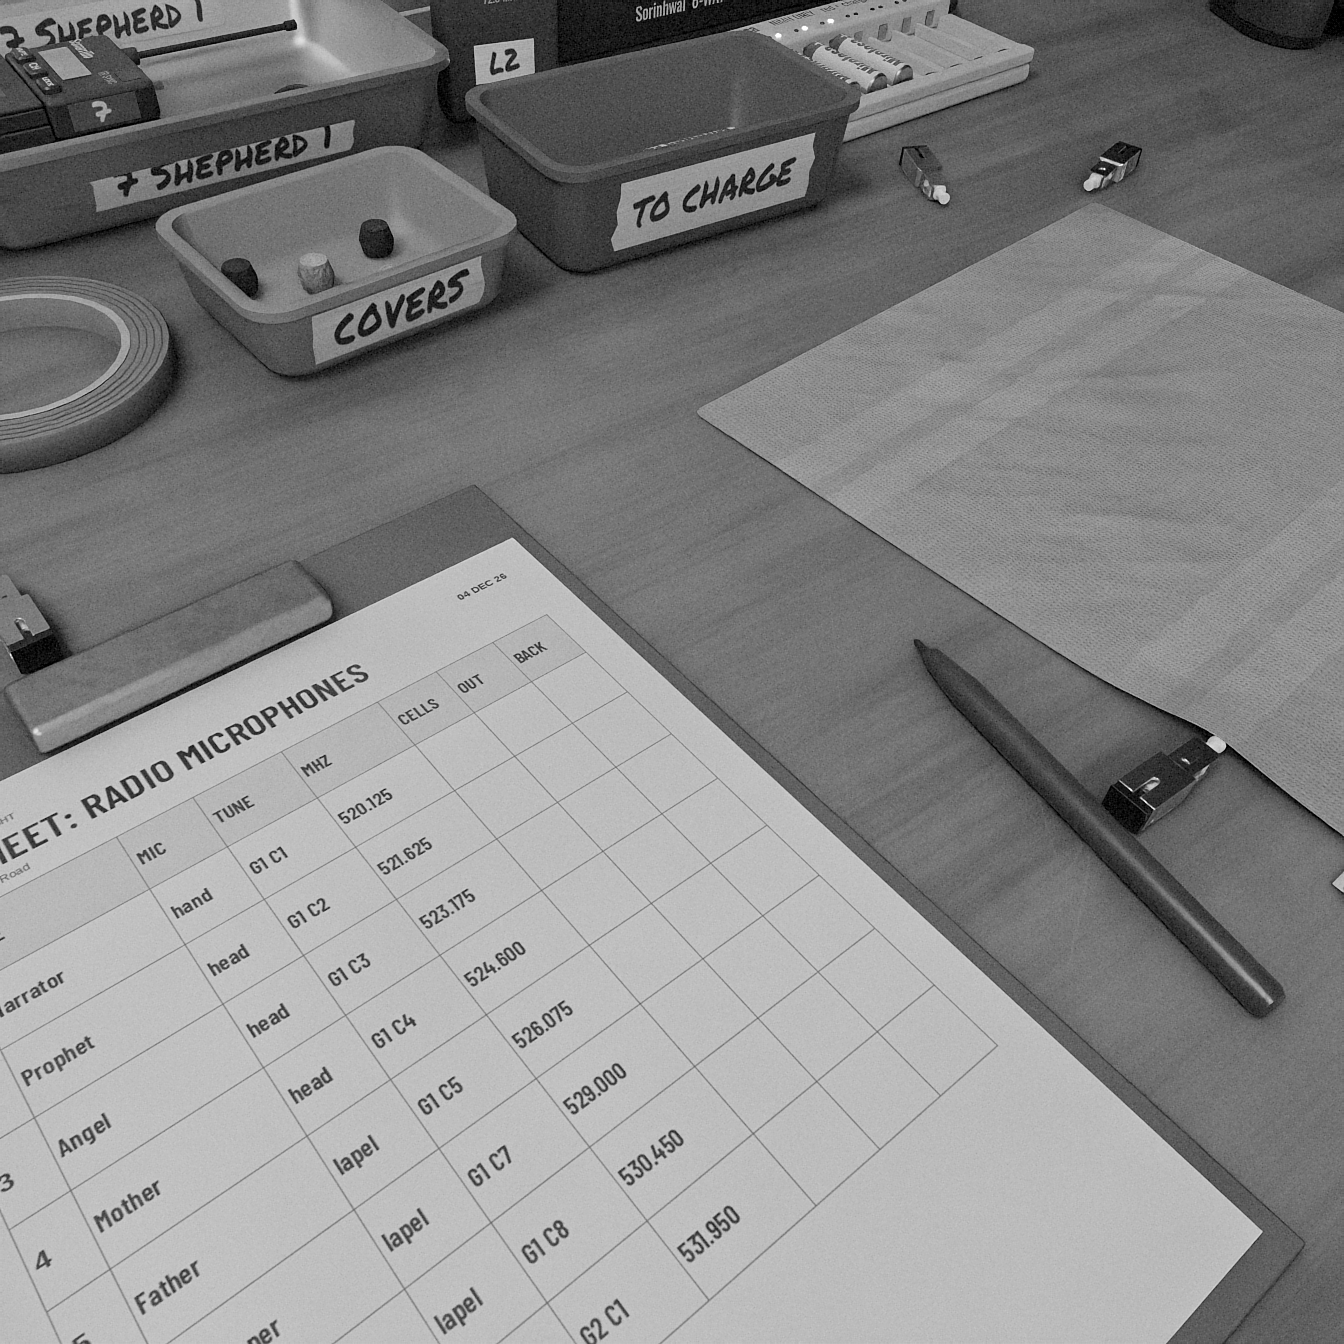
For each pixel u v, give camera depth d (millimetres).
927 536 427
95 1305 251
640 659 378
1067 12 767
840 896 324
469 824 334
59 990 297
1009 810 351
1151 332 521
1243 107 682
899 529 429
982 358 502
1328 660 395
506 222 492
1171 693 379
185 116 521
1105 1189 275
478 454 449
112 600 392
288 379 475
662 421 467
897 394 483
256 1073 285
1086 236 574
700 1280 259
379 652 375
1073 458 460
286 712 358
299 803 337
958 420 473
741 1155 277
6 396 460
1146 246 570
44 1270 255
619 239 527
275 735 352
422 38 586
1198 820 351
